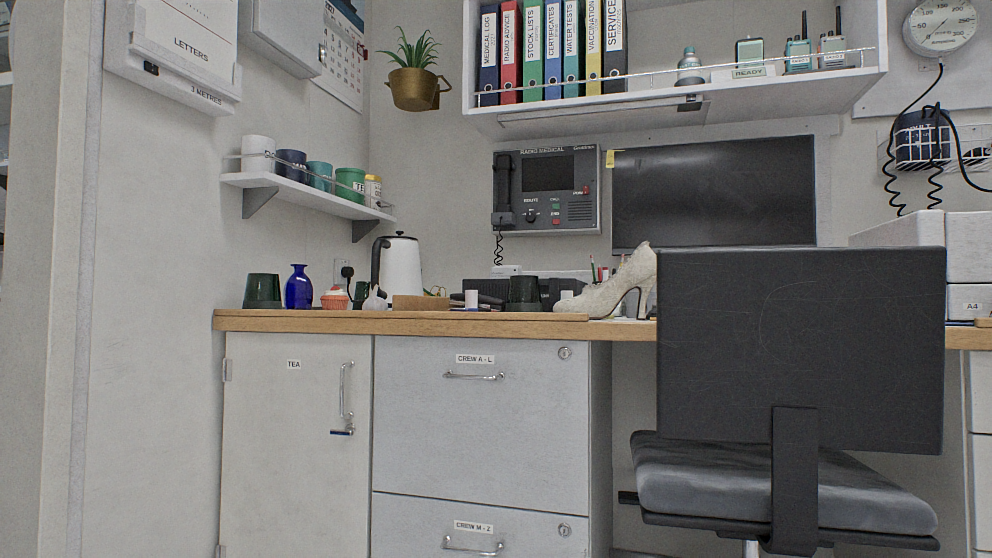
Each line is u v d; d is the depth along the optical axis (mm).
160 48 1006
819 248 768
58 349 889
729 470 945
